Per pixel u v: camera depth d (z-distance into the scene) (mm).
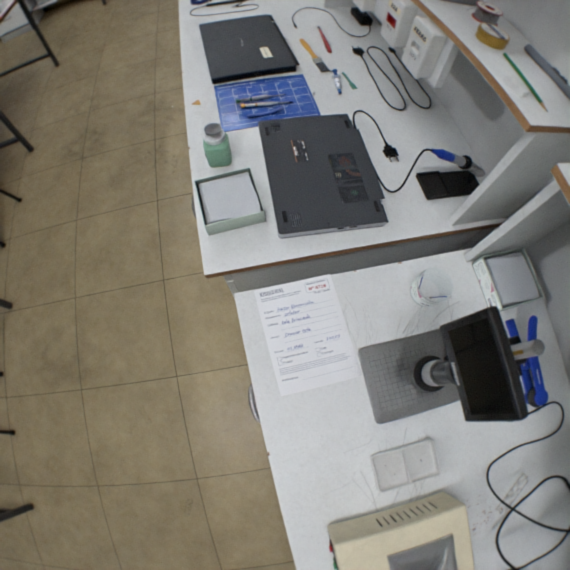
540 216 470
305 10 992
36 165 1720
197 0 1037
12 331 1384
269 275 794
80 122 1826
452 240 813
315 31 937
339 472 531
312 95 817
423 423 557
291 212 671
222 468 1211
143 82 1934
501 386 304
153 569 1045
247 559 1077
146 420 1270
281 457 541
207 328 1401
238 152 752
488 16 441
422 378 473
